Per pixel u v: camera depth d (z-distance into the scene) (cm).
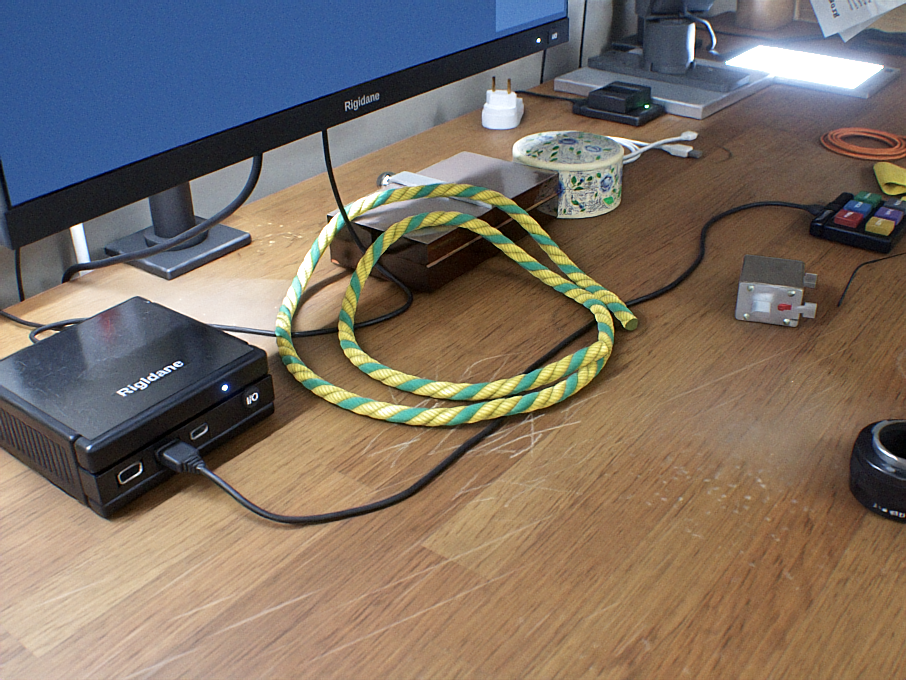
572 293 72.7
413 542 50.6
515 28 79.2
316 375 62.9
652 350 66.9
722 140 105.1
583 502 53.1
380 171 98.5
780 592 46.6
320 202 91.6
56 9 47.4
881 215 81.3
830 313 70.9
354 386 63.8
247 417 58.9
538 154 86.5
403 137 112.9
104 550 50.3
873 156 99.4
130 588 47.9
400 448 57.8
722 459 56.0
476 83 121.1
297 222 87.6
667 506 52.6
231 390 57.1
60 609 46.6
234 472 56.0
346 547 50.4
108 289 76.9
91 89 50.4
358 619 45.9
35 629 45.4
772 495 53.1
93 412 52.8
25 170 48.8
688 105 111.5
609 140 89.8
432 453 57.3
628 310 69.2
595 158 85.5
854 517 51.2
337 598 47.2
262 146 61.3
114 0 49.9
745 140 105.1
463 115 114.4
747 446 57.1
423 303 73.6
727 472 55.0
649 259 79.4
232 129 59.0
